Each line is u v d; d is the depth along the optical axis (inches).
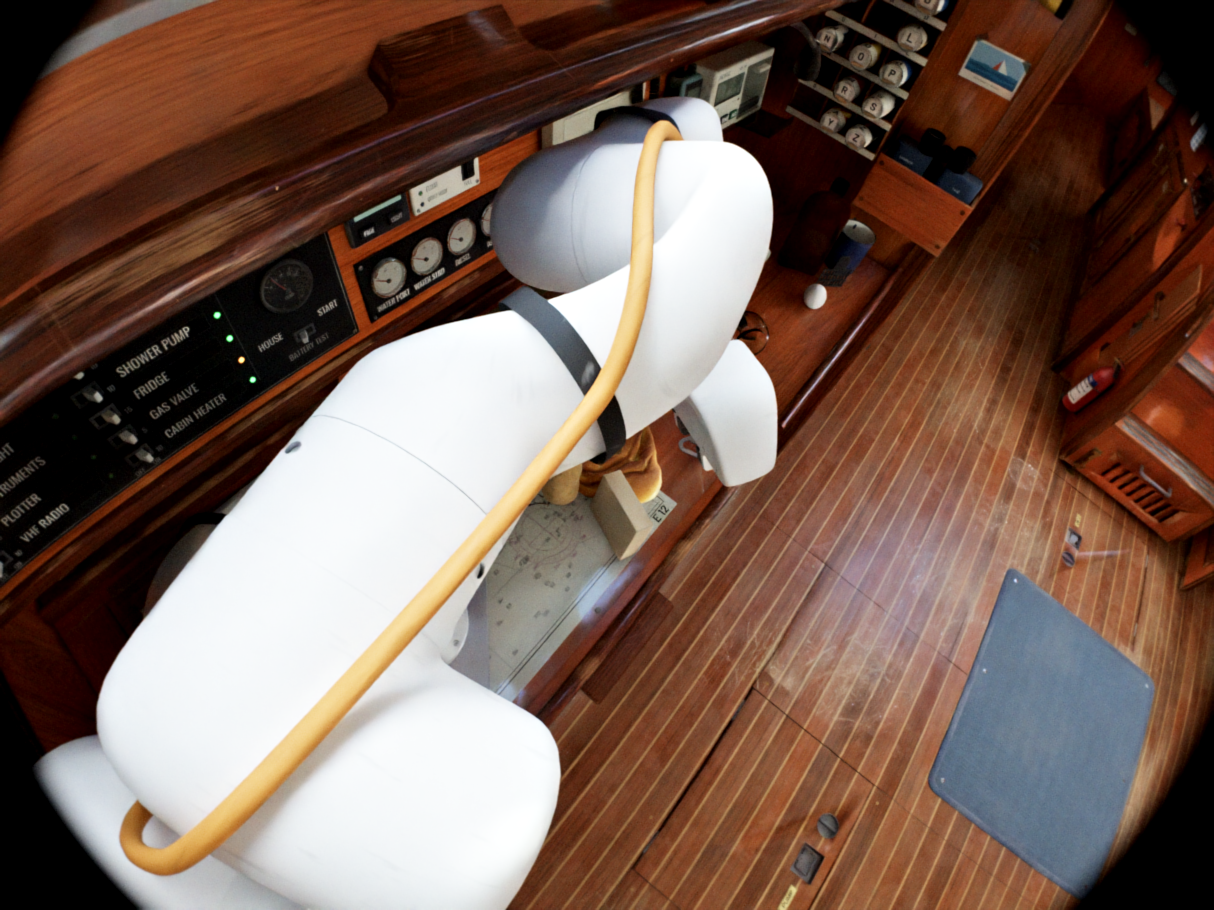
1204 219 70.42
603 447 9.21
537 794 6.61
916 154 41.33
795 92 42.83
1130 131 163.98
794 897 50.74
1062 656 69.08
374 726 6.02
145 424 20.78
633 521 29.06
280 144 9.42
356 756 5.75
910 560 73.40
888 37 36.27
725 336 9.55
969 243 118.52
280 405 25.62
